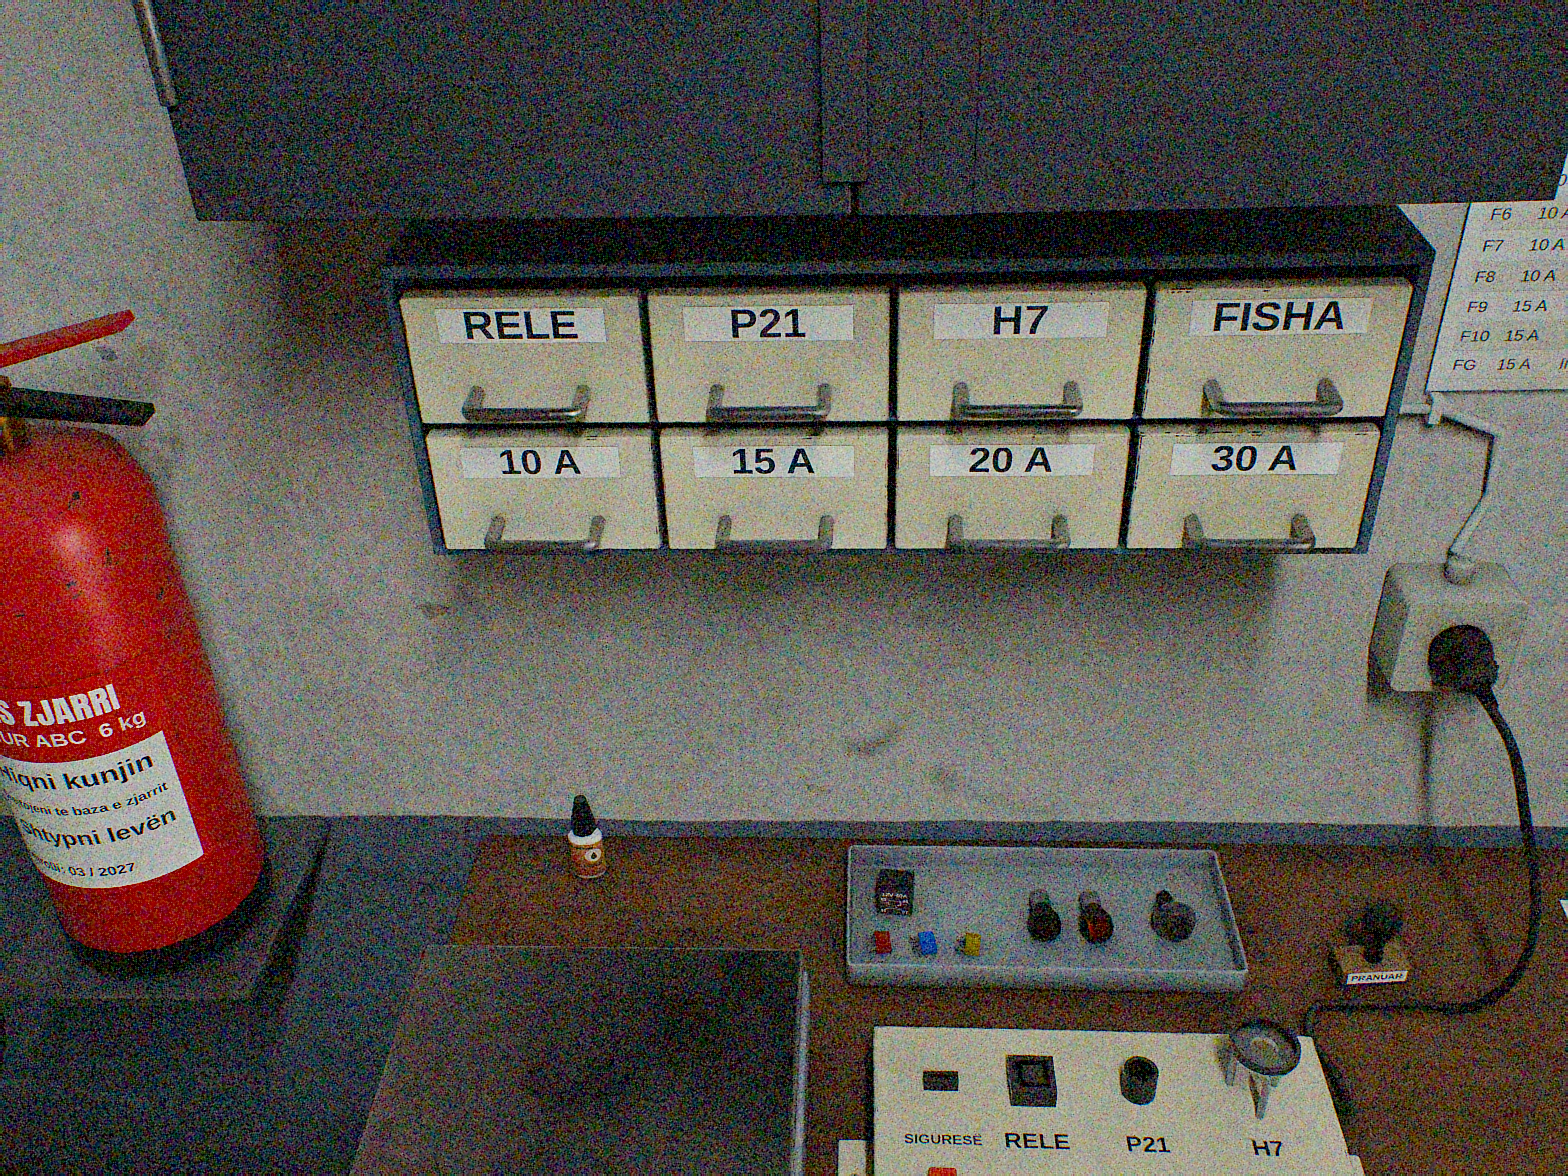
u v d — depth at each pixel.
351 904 1.361
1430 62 0.635
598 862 1.240
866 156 0.664
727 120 0.662
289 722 1.243
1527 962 1.053
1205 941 1.166
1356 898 1.203
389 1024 1.451
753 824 1.282
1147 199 0.673
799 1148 0.946
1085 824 1.263
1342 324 0.788
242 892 1.169
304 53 0.656
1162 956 1.155
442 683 1.212
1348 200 0.669
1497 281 0.975
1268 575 1.115
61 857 1.081
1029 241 0.804
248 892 1.176
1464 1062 1.071
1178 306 0.787
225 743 1.129
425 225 0.854
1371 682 1.166
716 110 0.660
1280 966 1.148
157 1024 1.466
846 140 0.660
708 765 1.247
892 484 0.947
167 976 1.150
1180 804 1.245
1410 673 1.093
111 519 0.976
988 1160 0.953
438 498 0.876
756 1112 0.941
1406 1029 1.096
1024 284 0.795
